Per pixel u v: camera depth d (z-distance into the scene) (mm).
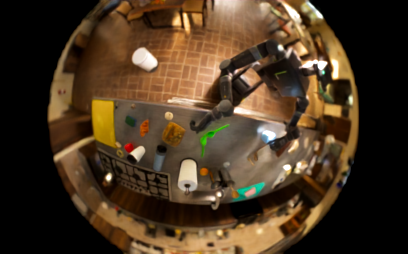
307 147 948
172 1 564
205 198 888
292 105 1790
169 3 570
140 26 1165
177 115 682
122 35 1131
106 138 641
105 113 604
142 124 629
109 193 1044
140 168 721
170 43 1358
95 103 567
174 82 1497
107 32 954
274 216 1327
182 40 1369
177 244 722
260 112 1720
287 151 866
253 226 1263
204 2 695
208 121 493
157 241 639
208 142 736
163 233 973
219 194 579
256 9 1241
